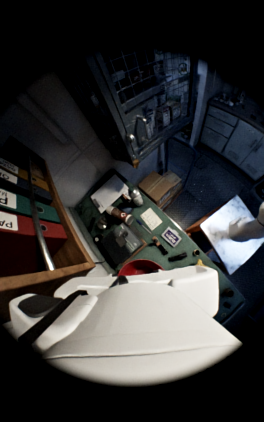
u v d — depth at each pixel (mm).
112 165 874
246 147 930
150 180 1134
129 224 680
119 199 803
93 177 830
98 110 358
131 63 300
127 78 334
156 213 698
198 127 1271
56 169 565
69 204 845
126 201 782
